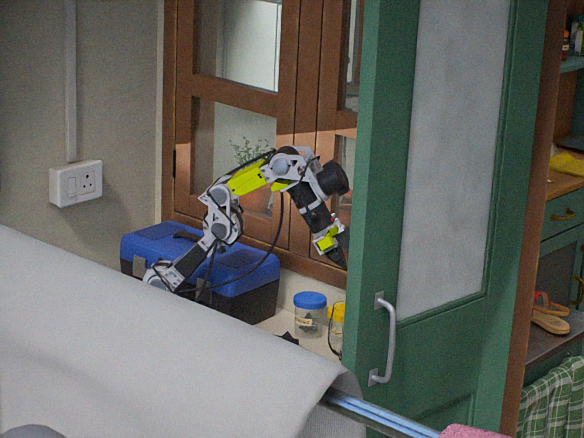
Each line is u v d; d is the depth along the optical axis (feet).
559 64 8.448
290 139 9.576
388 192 7.341
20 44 9.228
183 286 9.746
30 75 9.383
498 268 8.368
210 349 3.118
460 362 8.395
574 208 14.142
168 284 9.281
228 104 9.893
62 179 9.721
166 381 3.167
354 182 7.260
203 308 3.216
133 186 10.526
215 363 3.096
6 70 9.202
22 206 9.690
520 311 9.009
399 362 7.922
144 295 3.305
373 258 7.429
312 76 9.278
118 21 9.879
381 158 7.206
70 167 9.773
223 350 3.099
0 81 9.190
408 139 7.342
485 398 8.744
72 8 9.436
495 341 8.612
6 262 3.583
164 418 3.187
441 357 8.224
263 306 9.820
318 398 2.932
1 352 3.605
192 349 3.146
